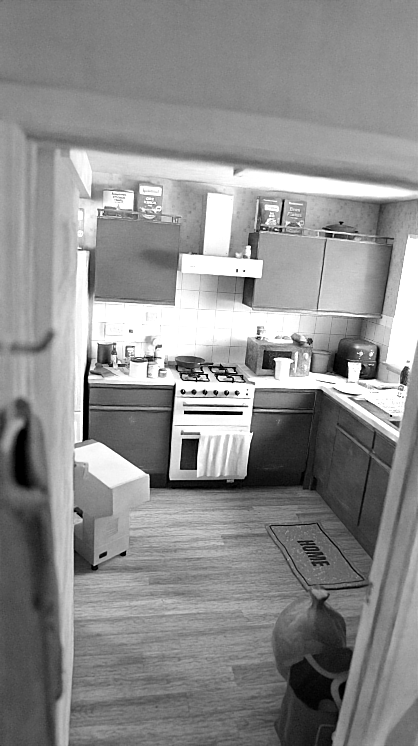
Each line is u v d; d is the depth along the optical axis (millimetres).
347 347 3938
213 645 2288
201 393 3562
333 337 4307
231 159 869
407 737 1288
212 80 782
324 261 3788
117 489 2527
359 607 2623
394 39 818
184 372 3808
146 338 3996
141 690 2010
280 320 4174
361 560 3055
